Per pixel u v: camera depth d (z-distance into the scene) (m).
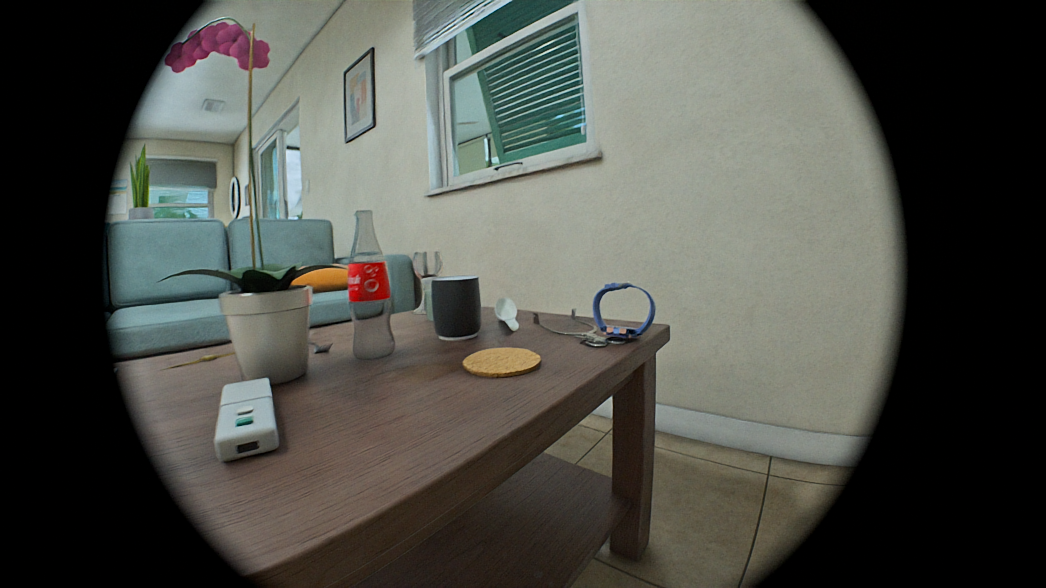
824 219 0.760
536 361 0.429
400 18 1.820
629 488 0.595
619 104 1.081
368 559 0.179
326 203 2.588
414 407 0.328
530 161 1.433
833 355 0.761
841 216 0.734
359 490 0.206
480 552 0.493
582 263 1.215
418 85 1.746
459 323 0.563
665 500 0.754
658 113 1.005
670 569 0.562
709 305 0.959
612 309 1.155
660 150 1.013
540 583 0.432
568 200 1.232
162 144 4.143
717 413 0.957
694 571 0.546
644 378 0.567
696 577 0.531
